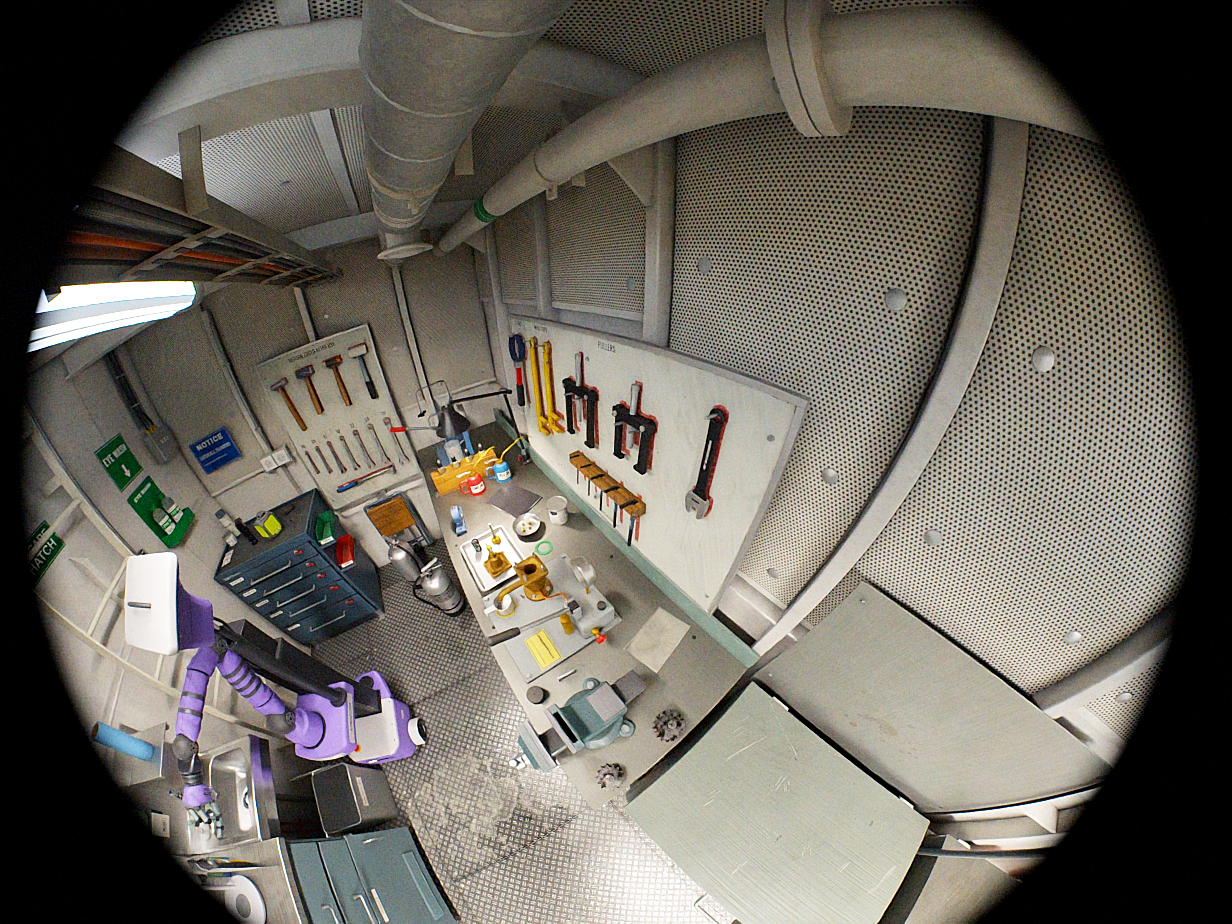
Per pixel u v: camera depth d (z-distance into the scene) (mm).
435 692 1288
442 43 57
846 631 442
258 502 1162
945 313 213
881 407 333
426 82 86
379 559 1952
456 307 1554
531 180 389
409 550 1728
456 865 547
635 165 386
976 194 115
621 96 193
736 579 732
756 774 477
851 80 72
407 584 1882
